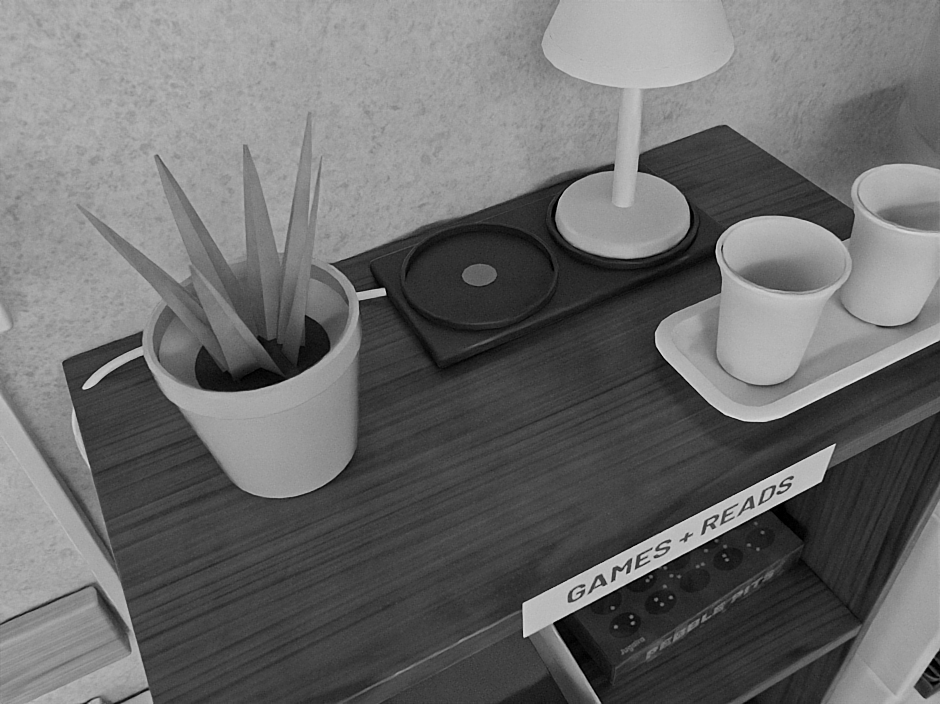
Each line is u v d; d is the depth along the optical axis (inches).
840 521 30.48
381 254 25.25
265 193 22.85
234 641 17.01
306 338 18.62
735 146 28.12
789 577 32.96
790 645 31.08
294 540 18.56
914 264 20.13
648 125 27.78
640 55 19.33
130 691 33.52
